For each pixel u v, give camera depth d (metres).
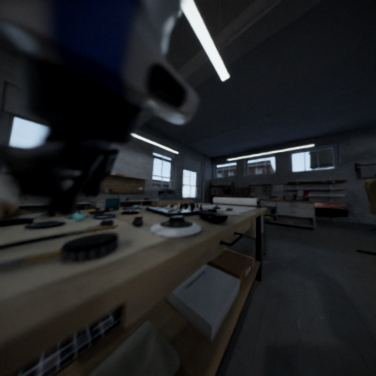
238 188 6.179
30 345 0.088
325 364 0.544
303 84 2.415
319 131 4.104
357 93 2.593
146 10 0.070
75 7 0.057
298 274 1.178
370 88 2.470
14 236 0.265
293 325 0.707
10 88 2.023
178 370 0.396
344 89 2.505
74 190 0.117
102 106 0.089
